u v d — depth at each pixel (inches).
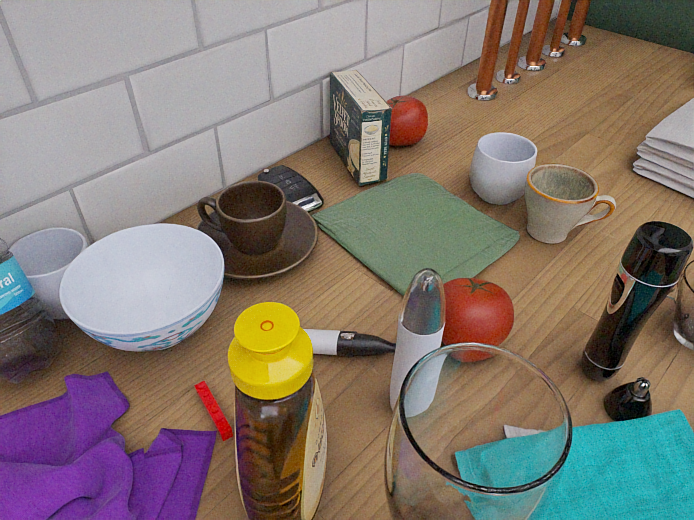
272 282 19.73
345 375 16.79
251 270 19.49
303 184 23.18
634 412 15.28
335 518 13.63
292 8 21.95
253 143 23.84
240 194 20.59
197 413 15.76
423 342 13.01
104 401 15.60
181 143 21.10
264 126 23.86
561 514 13.29
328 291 19.43
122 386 16.40
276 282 19.73
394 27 27.13
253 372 9.89
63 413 15.61
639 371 17.05
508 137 23.24
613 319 14.88
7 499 12.09
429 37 29.72
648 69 33.84
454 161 25.84
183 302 18.27
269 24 21.53
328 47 24.43
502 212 22.96
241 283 19.67
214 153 22.49
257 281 19.76
